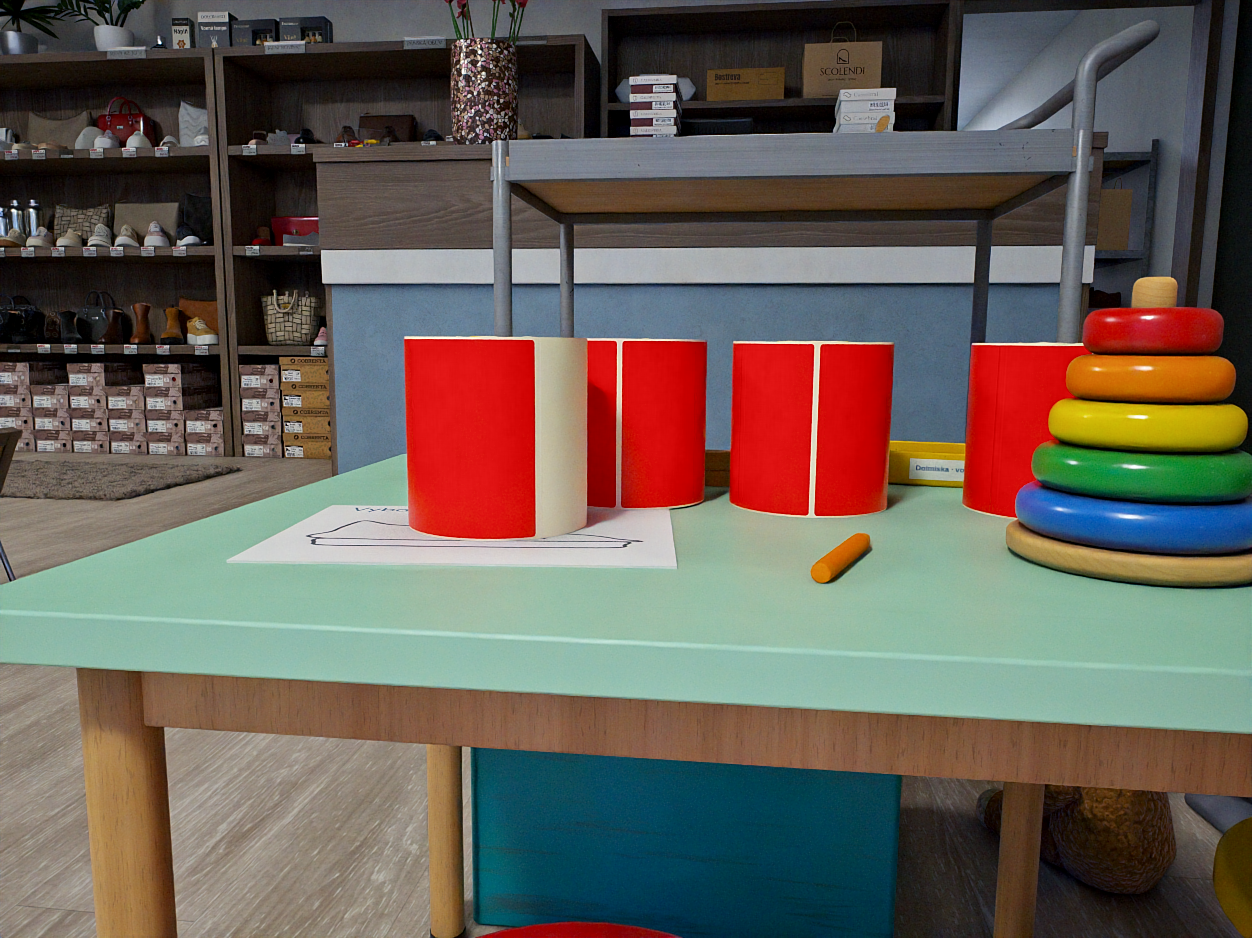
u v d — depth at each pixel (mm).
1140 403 422
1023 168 1129
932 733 356
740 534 508
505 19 4488
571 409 495
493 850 894
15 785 1185
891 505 603
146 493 3389
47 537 2654
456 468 477
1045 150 1123
